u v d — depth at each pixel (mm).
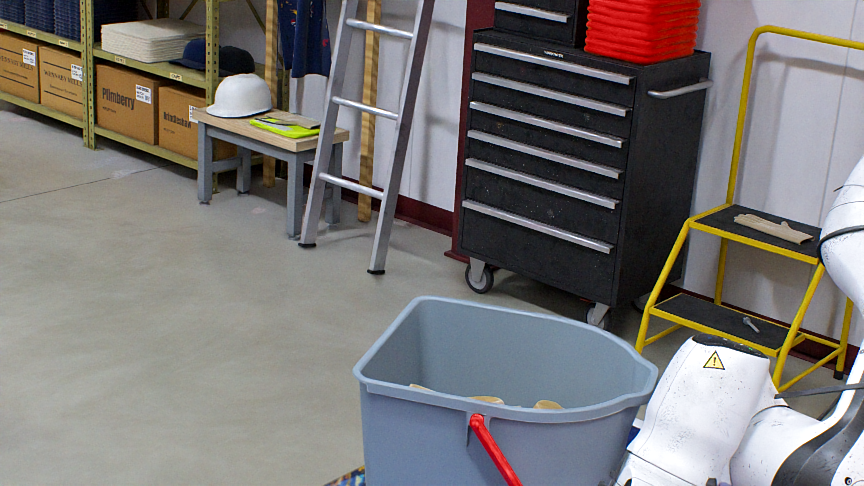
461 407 1516
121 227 5225
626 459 1142
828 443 1084
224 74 5672
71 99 6310
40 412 3712
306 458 3566
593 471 1567
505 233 4577
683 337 4527
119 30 5937
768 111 4347
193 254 4990
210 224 5327
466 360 1817
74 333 4237
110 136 6115
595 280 4360
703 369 1121
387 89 5490
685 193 4491
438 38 5241
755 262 4506
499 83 4412
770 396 1170
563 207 4382
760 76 4338
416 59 4736
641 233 4327
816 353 4421
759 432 1144
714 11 4398
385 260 4915
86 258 4878
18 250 4911
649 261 4423
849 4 4077
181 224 5305
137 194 5635
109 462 3474
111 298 4532
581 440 1534
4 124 6564
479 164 4550
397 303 4657
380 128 5568
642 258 4379
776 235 4058
